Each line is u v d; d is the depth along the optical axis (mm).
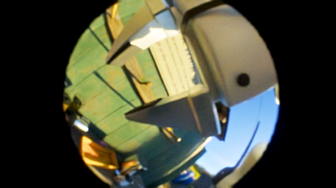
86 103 363
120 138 536
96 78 372
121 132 532
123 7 293
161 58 535
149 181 886
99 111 422
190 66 675
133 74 468
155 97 606
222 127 1149
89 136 351
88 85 352
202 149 1825
